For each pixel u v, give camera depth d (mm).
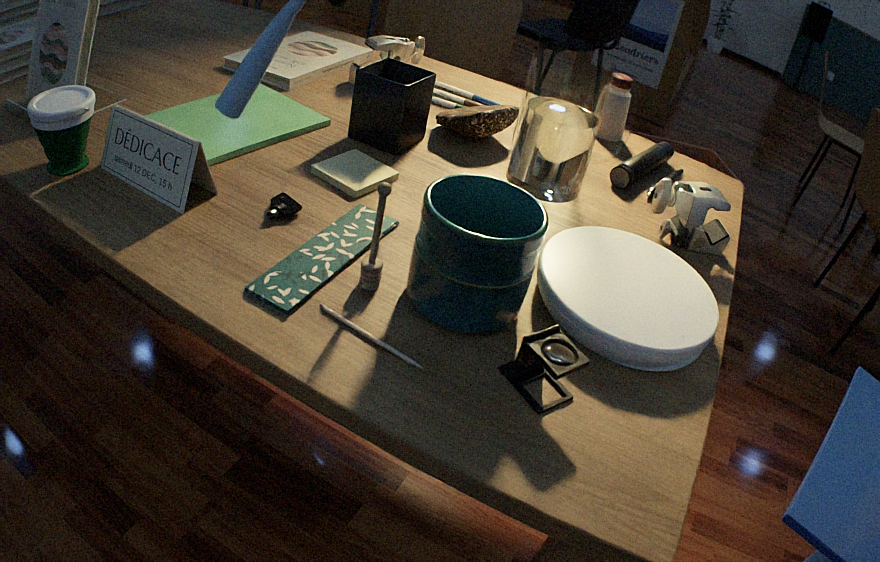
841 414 607
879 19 4928
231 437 1263
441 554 1137
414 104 778
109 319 1452
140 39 1043
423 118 822
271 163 731
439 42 1683
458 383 502
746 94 4682
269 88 892
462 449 449
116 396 1270
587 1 2382
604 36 2610
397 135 781
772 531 1269
